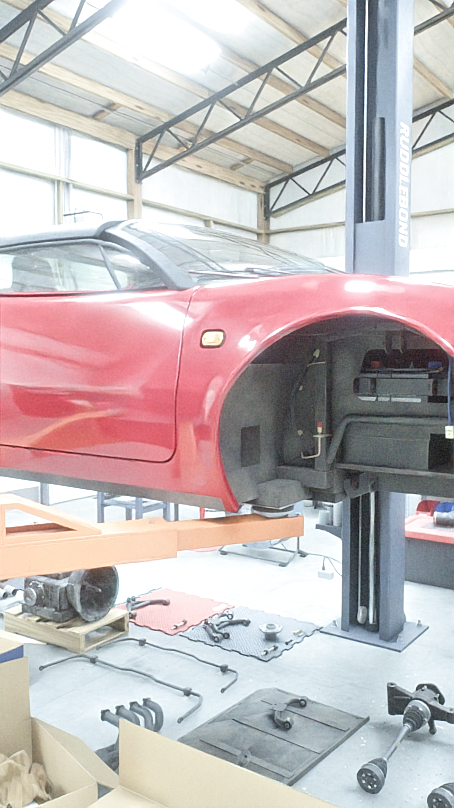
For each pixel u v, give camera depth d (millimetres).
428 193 9698
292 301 1734
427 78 8603
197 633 4163
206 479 1881
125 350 1996
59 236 2435
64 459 2193
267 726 3126
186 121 8739
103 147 8387
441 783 2715
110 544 1794
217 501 1885
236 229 10695
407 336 1894
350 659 3829
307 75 8229
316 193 10496
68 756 2268
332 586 5050
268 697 3393
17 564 1699
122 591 4910
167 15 6567
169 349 1907
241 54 7554
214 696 3411
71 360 2109
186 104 8350
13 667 2467
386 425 1942
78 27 5644
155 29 6516
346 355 1999
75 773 2231
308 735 3052
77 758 2266
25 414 2238
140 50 7128
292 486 2016
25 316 2280
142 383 1939
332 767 2821
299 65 7974
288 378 2051
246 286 1846
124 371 1982
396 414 1923
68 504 7860
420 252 6883
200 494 1917
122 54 6941
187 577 5255
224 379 1777
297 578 5232
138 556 1828
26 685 2494
